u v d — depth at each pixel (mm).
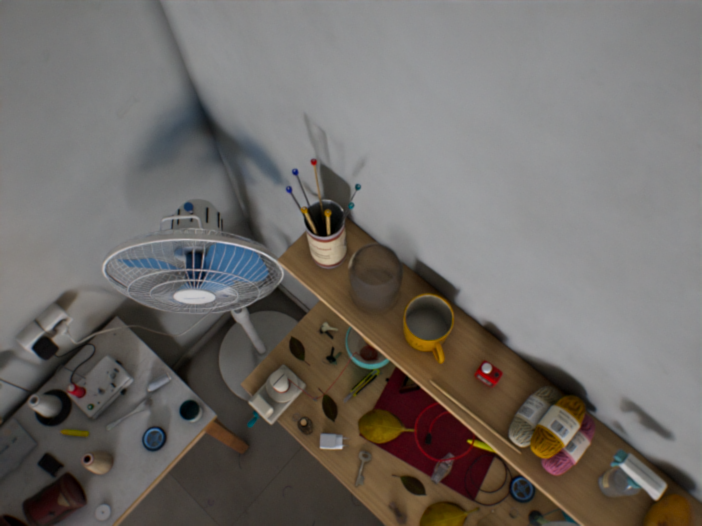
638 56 592
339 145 1224
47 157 1373
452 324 1299
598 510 1241
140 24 1338
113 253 1425
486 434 1301
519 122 787
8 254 1468
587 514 1239
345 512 2439
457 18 729
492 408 1319
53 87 1269
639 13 559
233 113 1529
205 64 1421
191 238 1374
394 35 839
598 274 910
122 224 1732
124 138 1522
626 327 961
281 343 1883
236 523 2441
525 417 1256
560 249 933
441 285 1382
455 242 1172
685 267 764
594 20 598
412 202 1177
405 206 1213
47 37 1186
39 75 1225
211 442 2553
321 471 2496
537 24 651
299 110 1238
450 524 1674
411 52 840
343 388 1828
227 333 2690
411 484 1725
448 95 851
